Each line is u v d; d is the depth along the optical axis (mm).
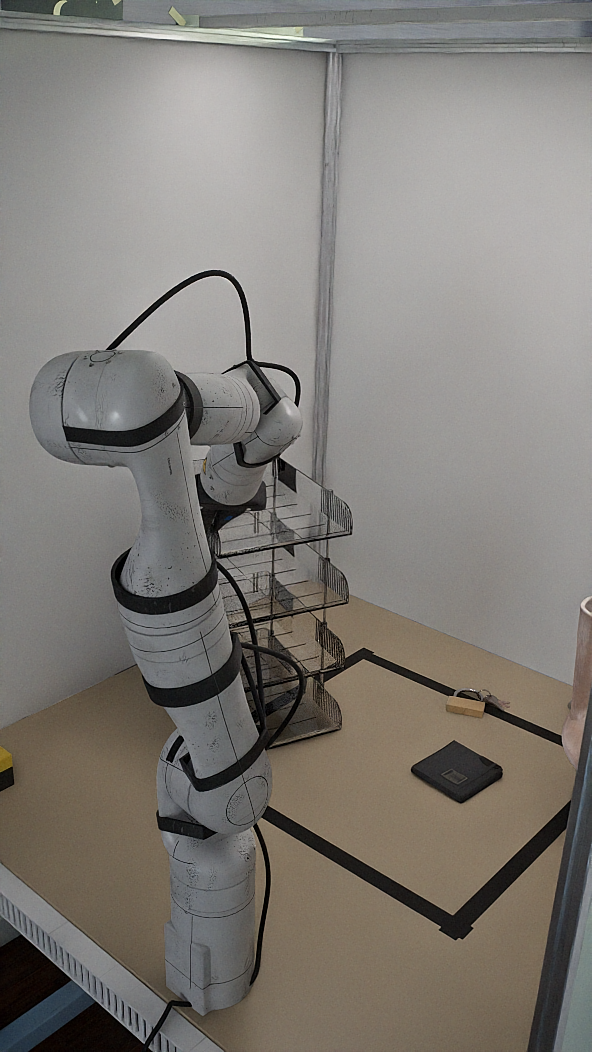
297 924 1223
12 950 2203
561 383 1602
